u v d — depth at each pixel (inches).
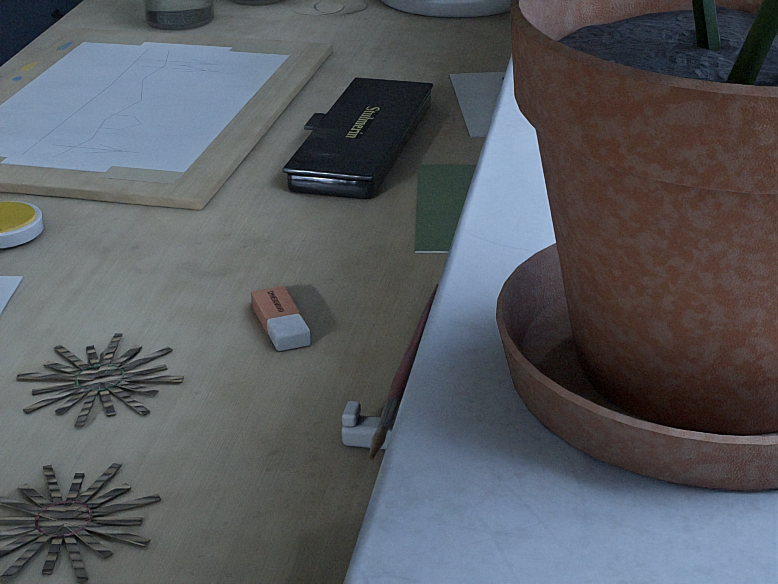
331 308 34.72
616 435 15.73
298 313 33.61
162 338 33.54
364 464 28.90
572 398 15.93
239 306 34.88
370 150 41.43
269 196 40.62
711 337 15.40
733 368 15.64
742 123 13.43
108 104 46.38
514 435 16.82
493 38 52.96
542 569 14.64
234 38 52.31
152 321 34.27
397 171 42.07
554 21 17.09
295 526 27.13
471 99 47.13
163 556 26.37
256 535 26.90
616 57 16.14
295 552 26.43
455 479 16.06
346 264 36.79
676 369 15.89
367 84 46.38
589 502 15.64
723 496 15.69
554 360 17.96
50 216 39.66
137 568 26.07
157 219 39.37
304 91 48.20
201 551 26.49
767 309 15.03
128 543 26.72
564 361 17.93
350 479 28.45
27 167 41.90
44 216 39.66
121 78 48.59
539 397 16.53
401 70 49.94
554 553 14.87
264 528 27.08
